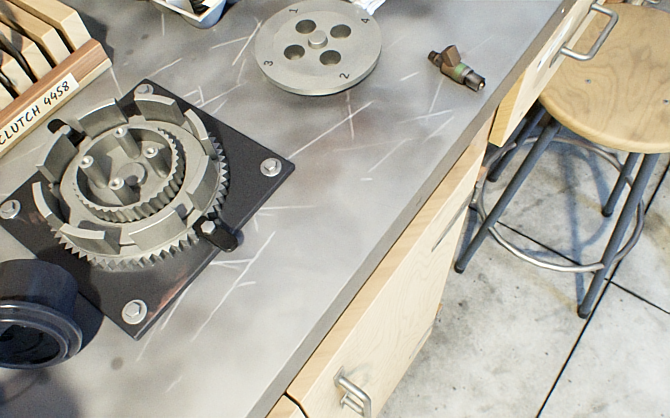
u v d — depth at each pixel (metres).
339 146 0.471
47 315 0.343
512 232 1.410
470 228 1.426
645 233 1.379
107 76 0.538
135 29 0.571
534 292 1.323
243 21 0.564
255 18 0.565
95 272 0.416
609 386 1.197
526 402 1.195
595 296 1.207
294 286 0.405
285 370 0.384
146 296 0.402
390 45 0.529
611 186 1.457
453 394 1.216
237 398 0.367
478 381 1.226
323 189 0.449
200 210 0.419
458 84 0.496
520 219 1.428
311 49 0.507
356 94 0.500
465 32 0.529
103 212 0.410
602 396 1.188
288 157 0.469
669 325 1.254
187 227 0.415
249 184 0.447
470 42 0.522
